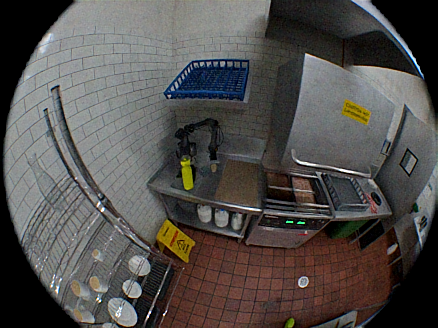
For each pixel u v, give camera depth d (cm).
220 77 86.5
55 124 23.9
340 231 114.0
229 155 146.6
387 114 26.5
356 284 51.1
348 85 31.4
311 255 116.6
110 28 28.0
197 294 87.9
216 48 87.6
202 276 106.7
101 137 55.9
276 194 112.5
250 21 65.4
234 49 85.5
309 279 89.9
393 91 39.3
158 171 116.3
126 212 82.1
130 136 80.4
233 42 81.5
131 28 41.7
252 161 138.5
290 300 73.4
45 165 20.5
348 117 39.0
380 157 89.7
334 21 25.7
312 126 47.7
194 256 126.5
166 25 68.5
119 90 59.5
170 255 123.7
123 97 64.7
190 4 58.4
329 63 29.9
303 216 80.5
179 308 70.3
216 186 108.0
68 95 26.7
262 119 118.2
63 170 32.1
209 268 115.4
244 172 123.1
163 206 138.7
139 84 74.4
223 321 61.0
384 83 43.7
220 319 63.2
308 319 42.6
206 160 137.7
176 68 104.7
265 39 73.7
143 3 32.4
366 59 35.9
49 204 20.9
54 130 24.0
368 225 97.7
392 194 65.4
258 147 134.3
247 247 137.9
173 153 147.3
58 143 27.8
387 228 56.3
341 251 106.9
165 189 98.9
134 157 88.1
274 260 120.7
